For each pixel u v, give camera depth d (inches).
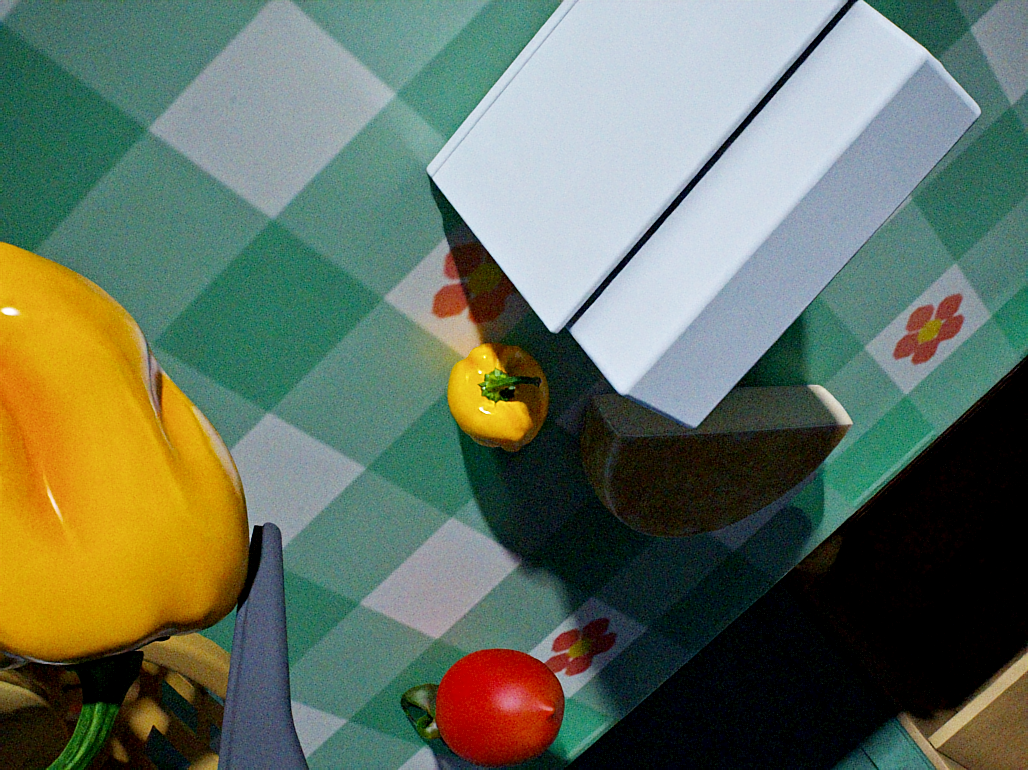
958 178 26.34
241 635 6.36
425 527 25.69
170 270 19.72
